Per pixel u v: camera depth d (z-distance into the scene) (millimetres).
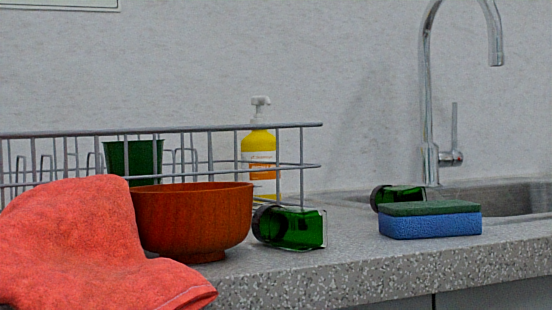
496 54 1136
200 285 549
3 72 1099
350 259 633
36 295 502
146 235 628
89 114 1152
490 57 1142
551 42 1551
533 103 1531
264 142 1166
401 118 1395
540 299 767
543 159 1543
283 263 627
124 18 1174
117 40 1170
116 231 600
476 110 1469
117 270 576
